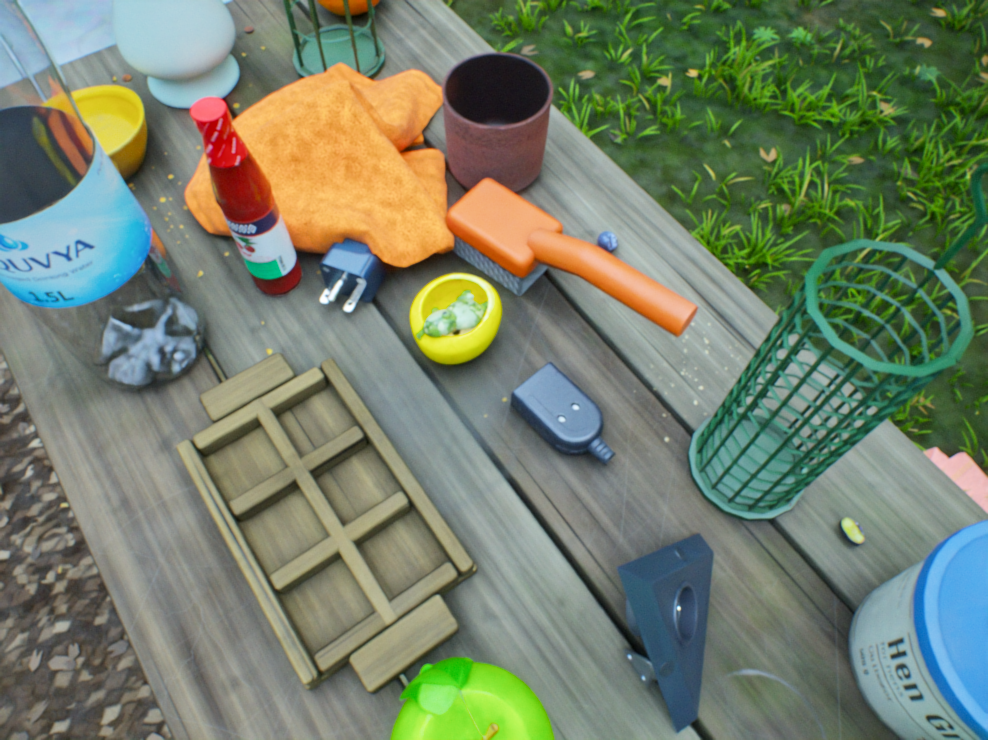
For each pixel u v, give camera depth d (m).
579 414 0.463
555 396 0.469
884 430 0.484
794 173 1.598
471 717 0.322
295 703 0.397
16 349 0.505
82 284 0.383
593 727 0.394
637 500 0.457
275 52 0.663
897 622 0.360
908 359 0.343
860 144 1.647
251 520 0.439
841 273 1.464
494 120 0.598
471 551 0.440
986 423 1.303
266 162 0.519
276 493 0.435
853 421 0.394
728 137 1.650
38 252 0.355
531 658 0.411
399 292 0.533
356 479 0.453
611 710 0.398
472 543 0.443
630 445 0.476
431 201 0.523
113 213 0.376
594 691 0.403
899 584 0.377
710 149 1.631
